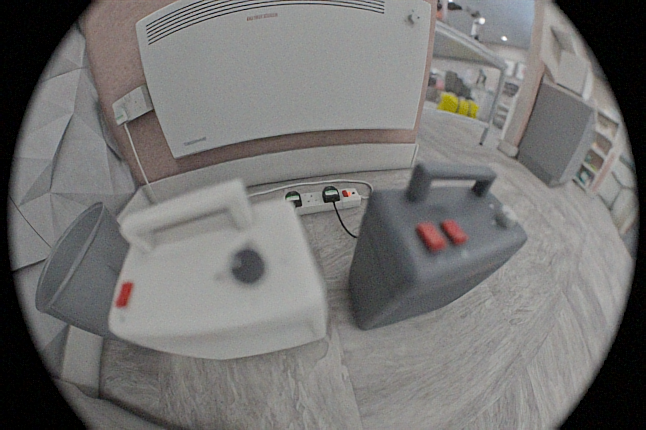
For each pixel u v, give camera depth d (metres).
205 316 0.092
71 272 0.067
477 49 0.551
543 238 0.392
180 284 0.105
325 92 0.387
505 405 0.101
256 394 0.198
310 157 0.592
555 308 0.197
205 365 0.221
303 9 0.221
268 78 0.333
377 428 0.152
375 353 0.256
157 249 0.127
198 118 0.350
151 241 0.126
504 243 0.126
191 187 0.552
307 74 0.345
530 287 0.277
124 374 0.138
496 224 0.143
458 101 1.953
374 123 0.473
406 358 0.241
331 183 0.625
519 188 0.661
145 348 0.207
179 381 0.182
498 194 0.601
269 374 0.229
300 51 0.300
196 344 0.116
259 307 0.101
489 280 0.326
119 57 0.155
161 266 0.114
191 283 0.107
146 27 0.122
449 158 0.832
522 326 0.214
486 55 0.567
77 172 0.178
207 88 0.305
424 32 0.270
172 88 0.269
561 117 0.428
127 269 0.106
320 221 0.494
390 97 0.418
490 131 1.804
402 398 0.187
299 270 0.119
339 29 0.269
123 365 0.152
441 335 0.260
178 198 0.118
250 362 0.241
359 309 0.265
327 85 0.374
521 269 0.326
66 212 0.147
